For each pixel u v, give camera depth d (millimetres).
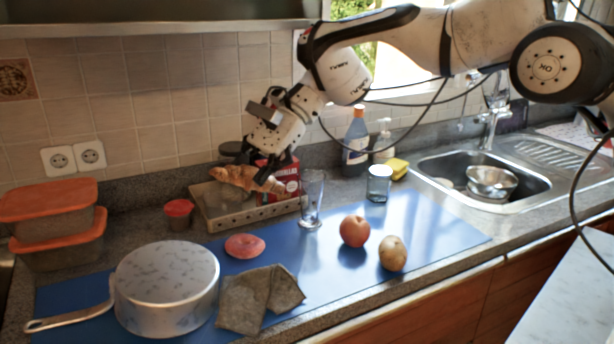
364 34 668
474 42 575
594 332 831
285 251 965
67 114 969
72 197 869
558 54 459
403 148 1557
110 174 1076
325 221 1091
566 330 834
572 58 453
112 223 1062
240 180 811
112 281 730
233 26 726
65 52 916
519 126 1832
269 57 1161
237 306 761
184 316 710
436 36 606
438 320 1069
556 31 463
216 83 1117
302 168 1358
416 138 1570
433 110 1581
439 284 966
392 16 634
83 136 1006
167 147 1122
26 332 724
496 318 1248
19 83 897
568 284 964
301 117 856
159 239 1002
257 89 1182
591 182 1352
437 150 1580
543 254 1223
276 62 1176
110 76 980
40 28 592
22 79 897
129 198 1108
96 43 938
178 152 1144
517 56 495
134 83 1013
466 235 1046
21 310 779
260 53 1141
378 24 646
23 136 943
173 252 812
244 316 753
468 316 1147
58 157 997
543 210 1178
